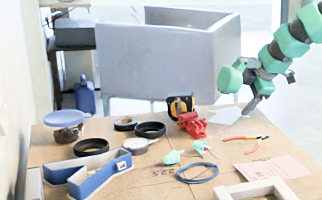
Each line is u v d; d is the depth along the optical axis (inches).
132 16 254.23
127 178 39.07
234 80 44.99
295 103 146.08
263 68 47.40
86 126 47.97
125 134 46.85
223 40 110.33
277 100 147.47
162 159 42.55
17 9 56.39
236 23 122.17
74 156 41.94
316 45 220.41
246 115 51.15
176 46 103.80
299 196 38.32
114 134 46.68
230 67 45.45
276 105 143.31
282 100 147.78
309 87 161.68
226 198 35.49
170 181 39.10
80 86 124.37
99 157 39.45
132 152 42.59
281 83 163.79
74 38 117.66
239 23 125.53
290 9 233.39
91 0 293.35
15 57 48.49
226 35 112.86
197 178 39.86
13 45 47.97
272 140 47.92
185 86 106.87
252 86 48.78
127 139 43.92
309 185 40.06
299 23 45.02
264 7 313.55
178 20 125.08
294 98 150.27
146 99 109.54
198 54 103.97
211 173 40.81
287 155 44.97
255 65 46.93
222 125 50.57
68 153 42.38
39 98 105.12
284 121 132.02
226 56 113.78
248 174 40.57
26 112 52.87
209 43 103.06
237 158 43.74
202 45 103.30
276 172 41.72
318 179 41.13
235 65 45.85
